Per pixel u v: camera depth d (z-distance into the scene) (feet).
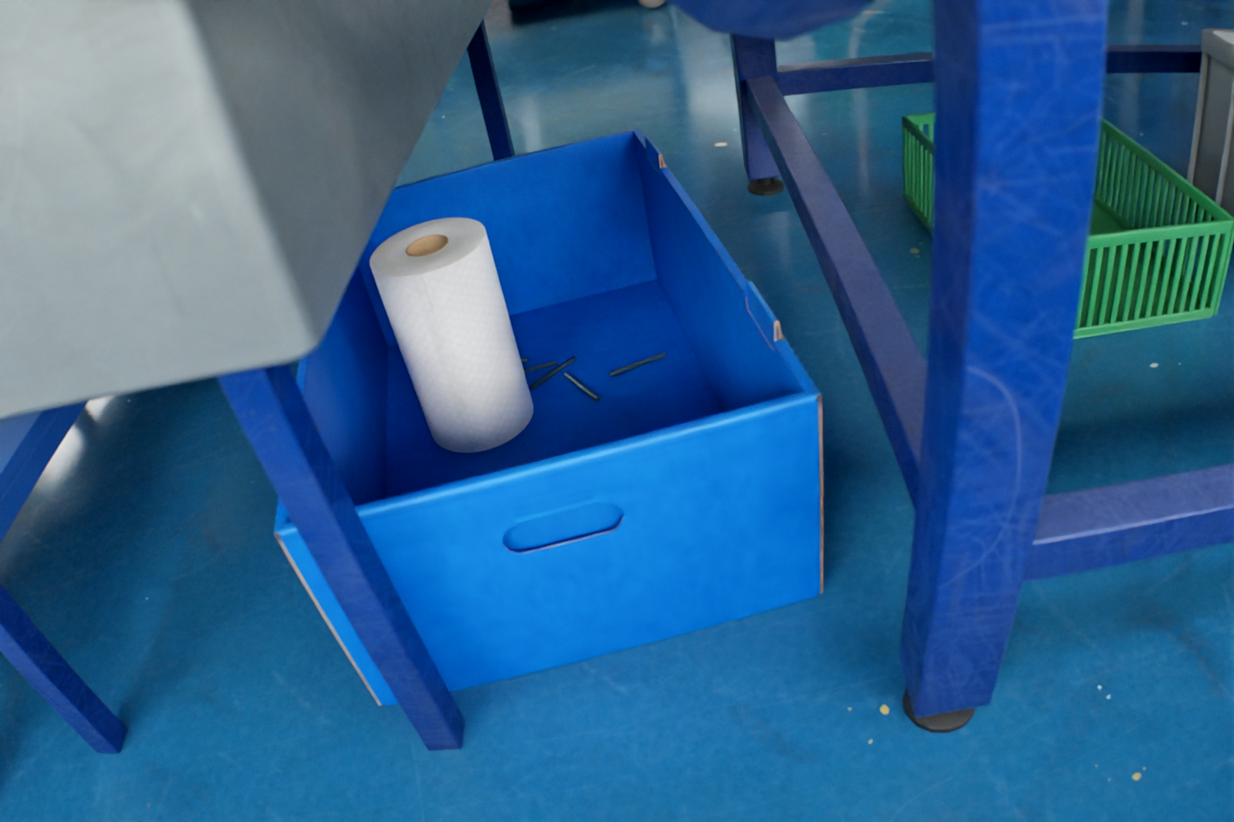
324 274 1.440
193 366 1.372
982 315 1.292
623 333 3.680
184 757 2.358
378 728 2.368
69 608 2.931
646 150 3.358
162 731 2.442
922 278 3.675
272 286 1.290
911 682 2.027
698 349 3.379
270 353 1.361
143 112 1.090
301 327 1.352
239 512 3.206
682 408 3.235
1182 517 1.643
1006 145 1.113
